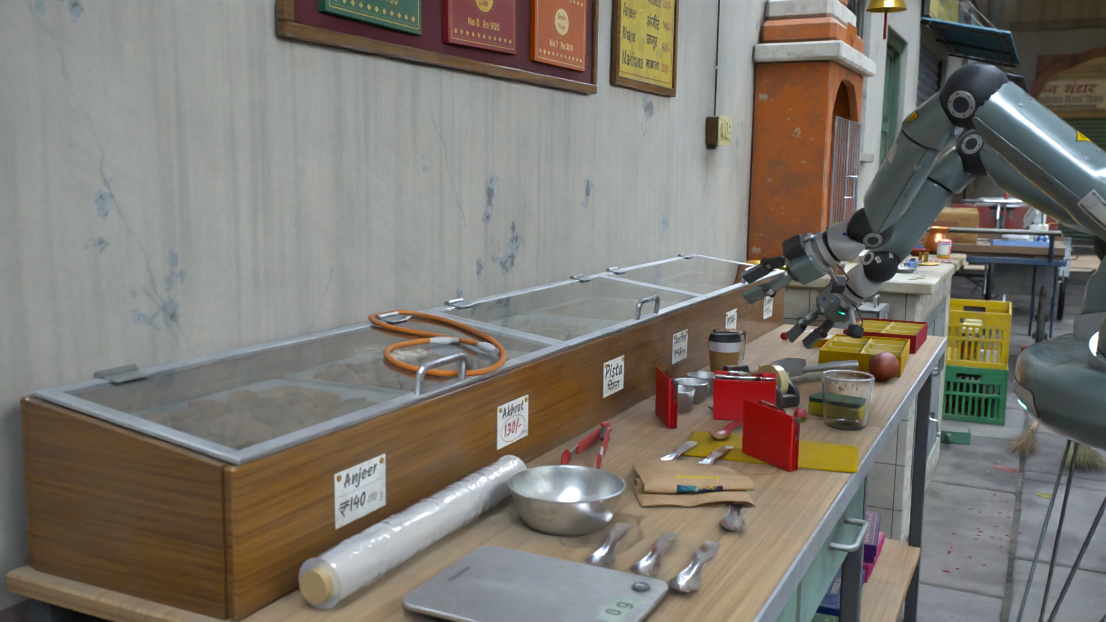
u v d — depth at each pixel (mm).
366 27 1561
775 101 3580
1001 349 5474
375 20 1560
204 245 1313
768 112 3596
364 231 1617
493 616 925
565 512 1152
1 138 1052
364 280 1626
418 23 1665
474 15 1820
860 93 4030
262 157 1397
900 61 7093
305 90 1467
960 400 5161
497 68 1917
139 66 1201
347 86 1552
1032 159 1396
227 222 1347
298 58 1449
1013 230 5497
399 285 1715
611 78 2452
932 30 8125
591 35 2306
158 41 1223
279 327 1453
